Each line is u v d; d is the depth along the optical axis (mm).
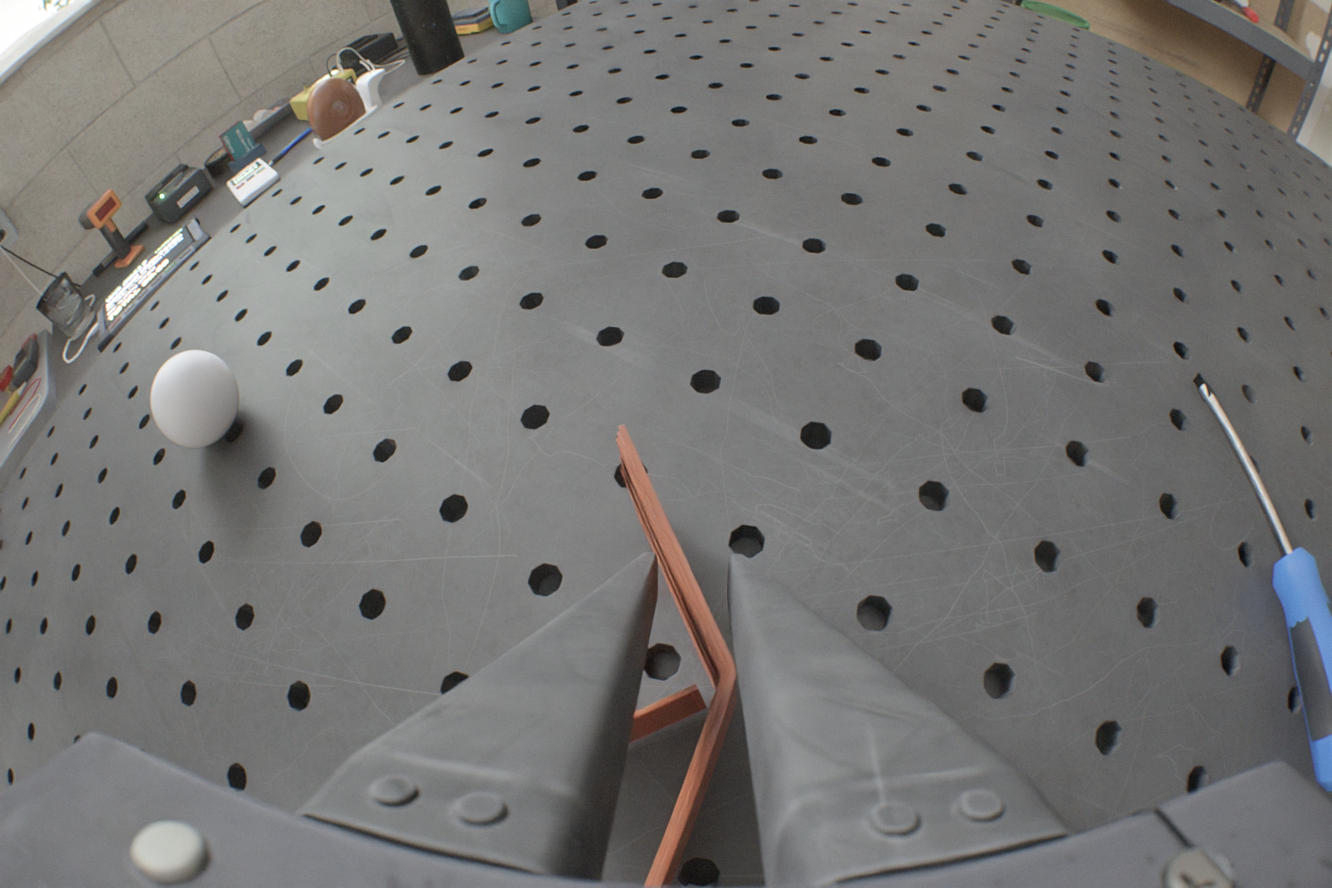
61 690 180
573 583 194
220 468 246
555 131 375
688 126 354
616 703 71
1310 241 243
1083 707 142
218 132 969
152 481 250
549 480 218
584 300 269
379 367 266
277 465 241
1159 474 179
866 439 209
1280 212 264
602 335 260
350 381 264
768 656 82
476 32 1032
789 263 266
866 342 237
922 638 167
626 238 292
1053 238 260
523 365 252
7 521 258
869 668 74
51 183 664
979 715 149
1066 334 224
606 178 328
